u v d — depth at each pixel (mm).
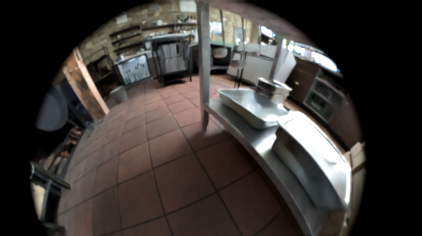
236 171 454
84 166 535
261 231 298
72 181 454
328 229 86
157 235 315
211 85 1270
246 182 420
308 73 548
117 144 625
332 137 632
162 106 896
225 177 441
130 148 584
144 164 504
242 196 387
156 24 928
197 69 2452
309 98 807
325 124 710
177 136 607
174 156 521
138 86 1982
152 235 314
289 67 674
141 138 629
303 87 765
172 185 433
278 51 258
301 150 159
